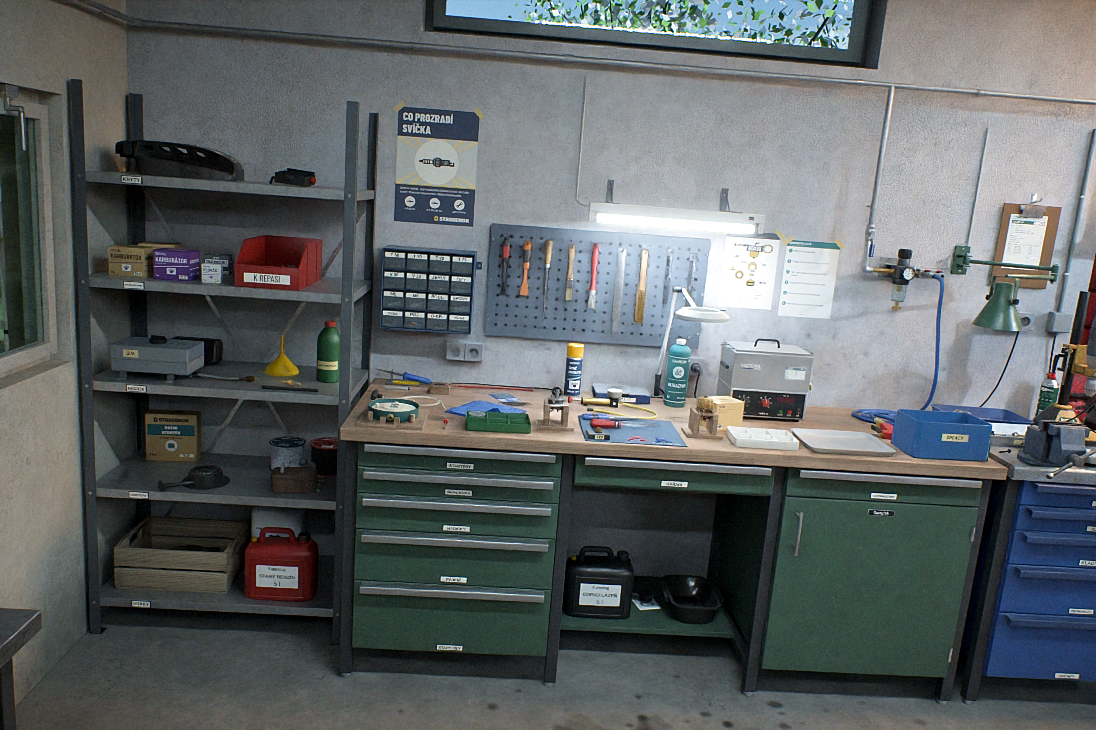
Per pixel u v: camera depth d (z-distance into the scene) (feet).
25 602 8.640
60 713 8.532
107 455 10.267
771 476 9.108
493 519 9.094
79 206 8.990
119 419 10.531
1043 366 11.301
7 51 7.727
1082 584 9.538
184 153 9.931
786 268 10.903
